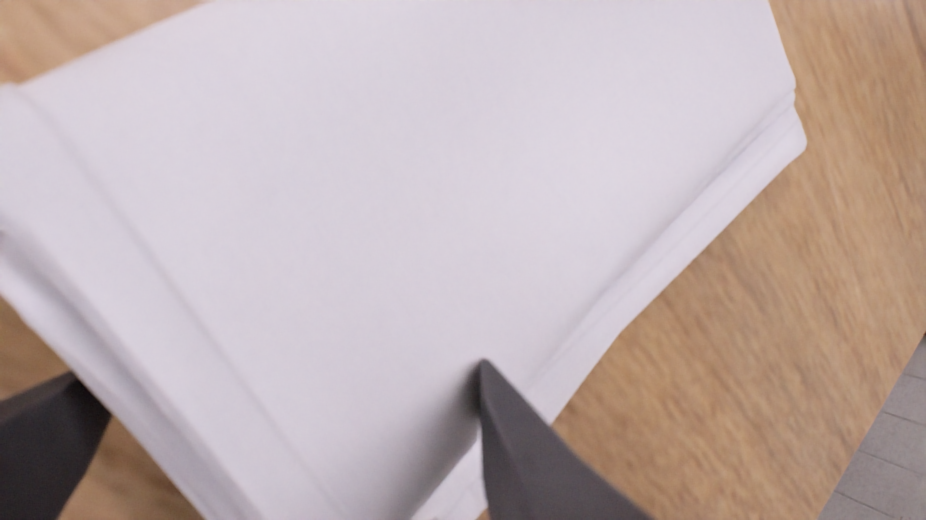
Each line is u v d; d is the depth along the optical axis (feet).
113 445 0.515
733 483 0.960
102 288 0.276
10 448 0.325
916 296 1.167
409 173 0.399
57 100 0.280
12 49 0.444
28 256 0.300
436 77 0.406
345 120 0.362
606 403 0.796
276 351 0.338
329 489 0.347
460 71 0.421
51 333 0.304
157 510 0.540
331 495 0.345
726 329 0.896
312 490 0.336
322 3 0.355
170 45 0.312
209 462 0.307
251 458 0.312
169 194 0.301
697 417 0.892
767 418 0.980
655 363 0.831
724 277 0.877
